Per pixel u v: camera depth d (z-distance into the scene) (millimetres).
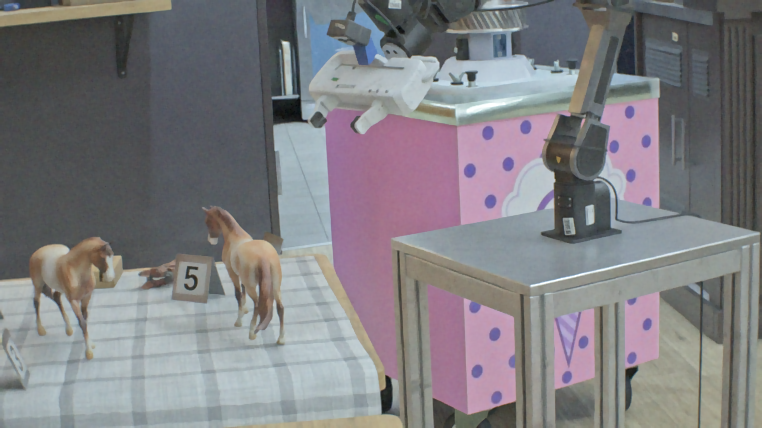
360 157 3192
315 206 6047
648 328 3222
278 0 9125
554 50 5468
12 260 4785
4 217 4744
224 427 1365
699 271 1894
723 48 3633
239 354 1602
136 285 1946
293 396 1493
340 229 3337
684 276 1880
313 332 1677
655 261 1842
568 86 3024
